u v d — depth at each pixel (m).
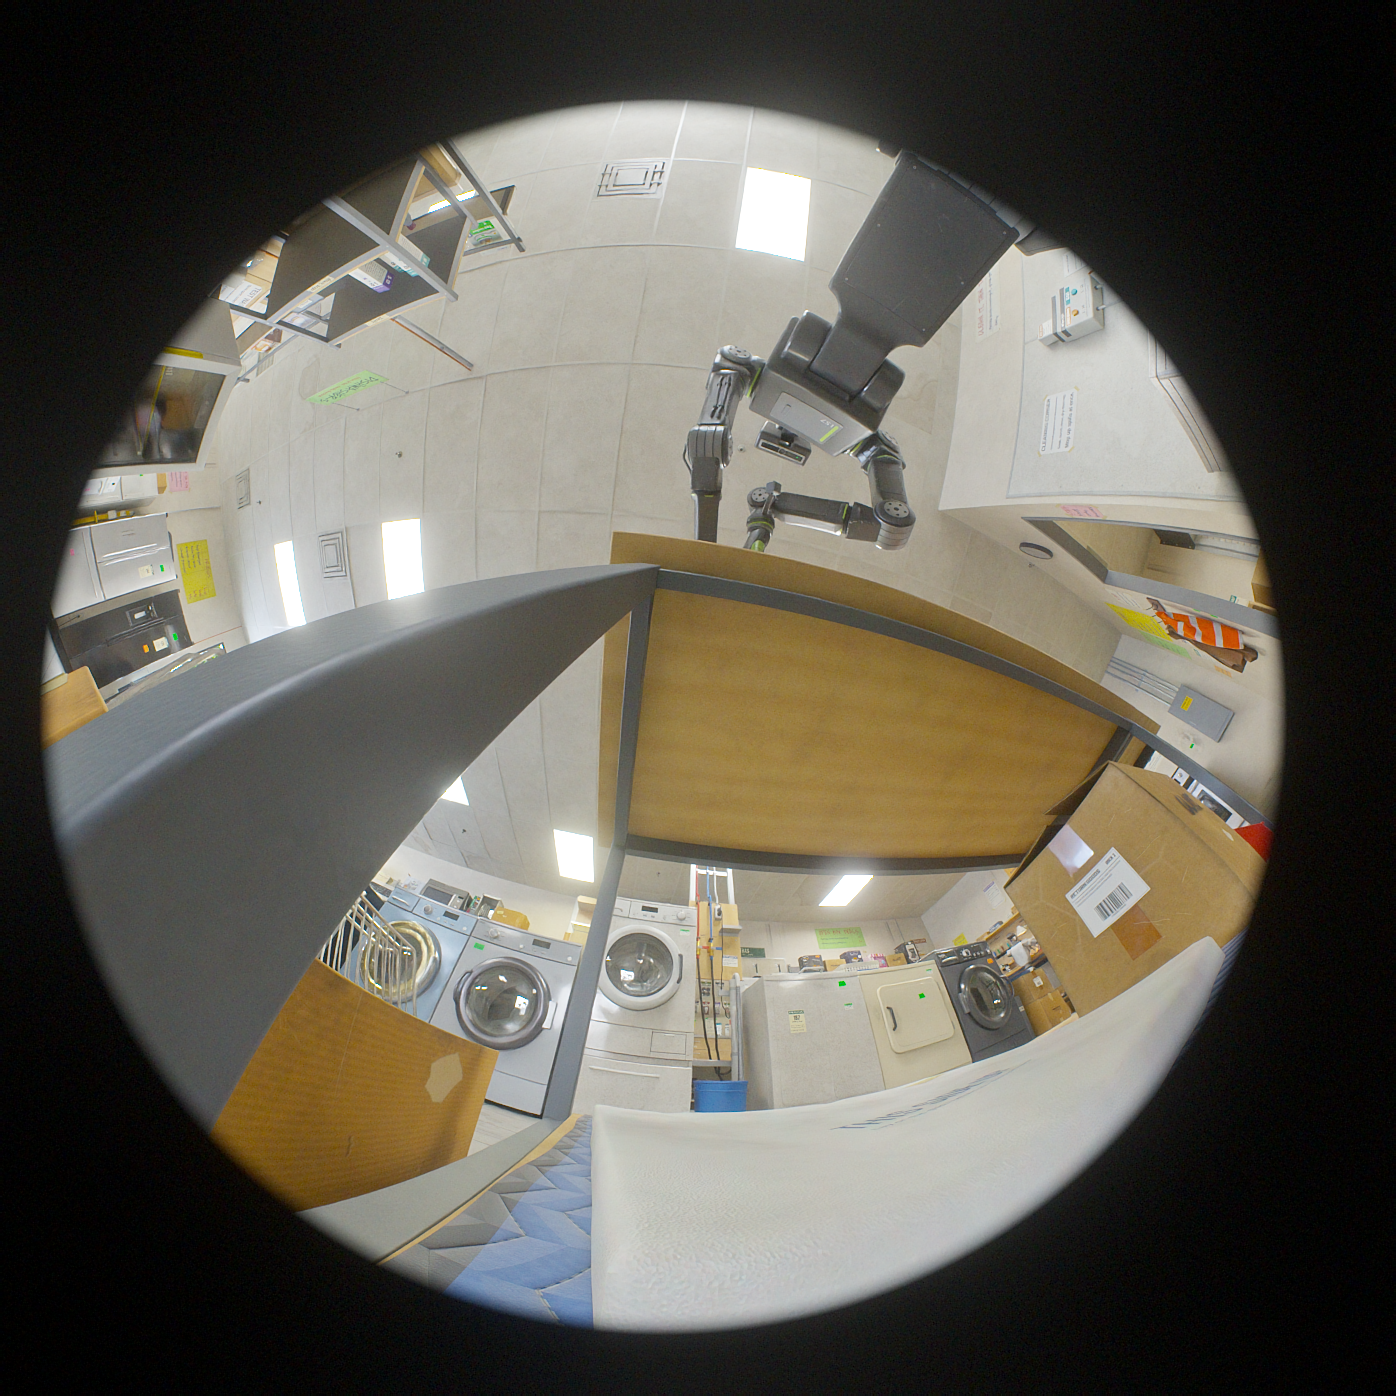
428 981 1.169
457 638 0.060
